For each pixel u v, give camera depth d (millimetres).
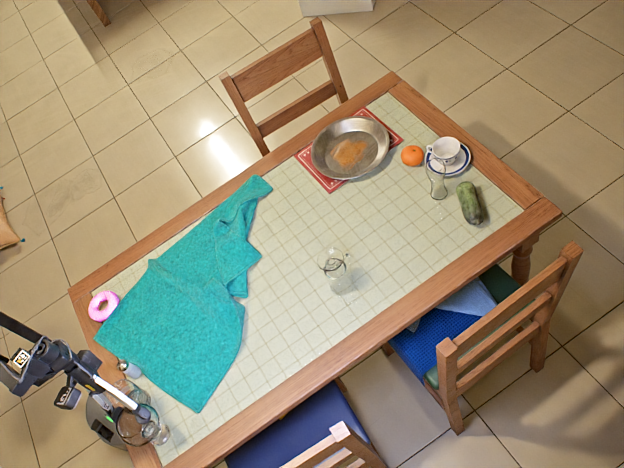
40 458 2479
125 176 3228
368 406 2201
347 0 3326
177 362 1657
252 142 3085
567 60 2776
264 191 1887
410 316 1535
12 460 2512
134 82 3644
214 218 1893
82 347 2714
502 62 2885
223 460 2255
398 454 2084
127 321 1780
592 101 2619
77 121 3604
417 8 3260
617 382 2005
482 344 1515
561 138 2565
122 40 3920
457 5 3182
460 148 1752
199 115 3314
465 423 2074
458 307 1789
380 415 2172
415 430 2110
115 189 3197
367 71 3116
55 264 3034
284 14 3569
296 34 3440
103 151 3390
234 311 1678
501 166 1693
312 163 1894
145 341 1724
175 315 1742
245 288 1707
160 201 3054
